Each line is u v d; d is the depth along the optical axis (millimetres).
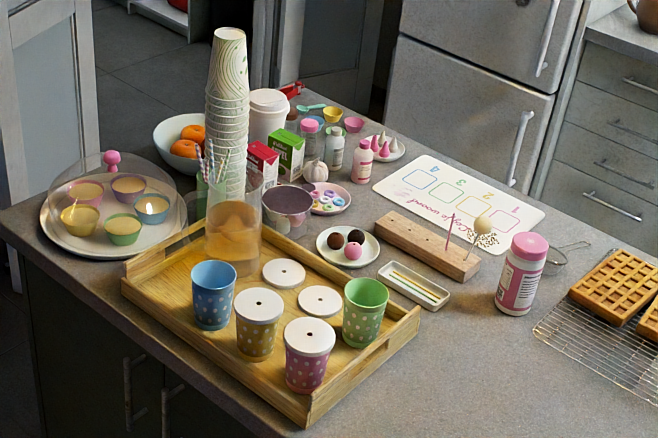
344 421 1226
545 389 1317
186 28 4266
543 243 1395
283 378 1273
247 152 1638
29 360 2482
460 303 1462
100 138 3496
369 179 1750
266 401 1241
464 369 1335
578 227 1685
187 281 1428
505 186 1781
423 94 2979
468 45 2783
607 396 1318
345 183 1729
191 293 1405
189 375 1295
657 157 2612
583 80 2669
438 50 2879
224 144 1536
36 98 2495
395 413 1247
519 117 2766
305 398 1245
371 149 1829
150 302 1344
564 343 1406
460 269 1494
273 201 1541
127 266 1366
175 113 3722
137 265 1385
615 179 2732
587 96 2682
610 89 2623
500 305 1451
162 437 1406
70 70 2624
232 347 1314
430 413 1254
